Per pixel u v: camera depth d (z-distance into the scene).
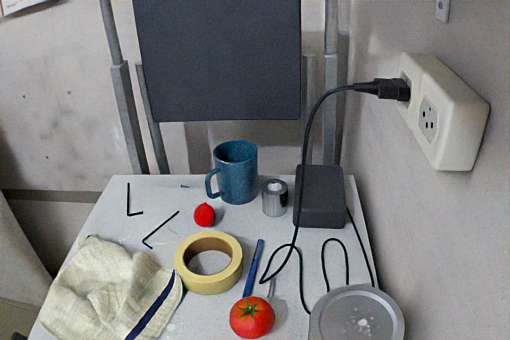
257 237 0.573
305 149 0.349
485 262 0.216
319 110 0.873
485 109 0.210
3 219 0.965
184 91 0.638
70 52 0.806
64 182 1.084
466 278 0.244
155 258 0.542
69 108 0.910
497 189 0.205
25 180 1.096
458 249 0.264
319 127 0.902
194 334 0.429
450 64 0.273
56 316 0.425
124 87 0.627
